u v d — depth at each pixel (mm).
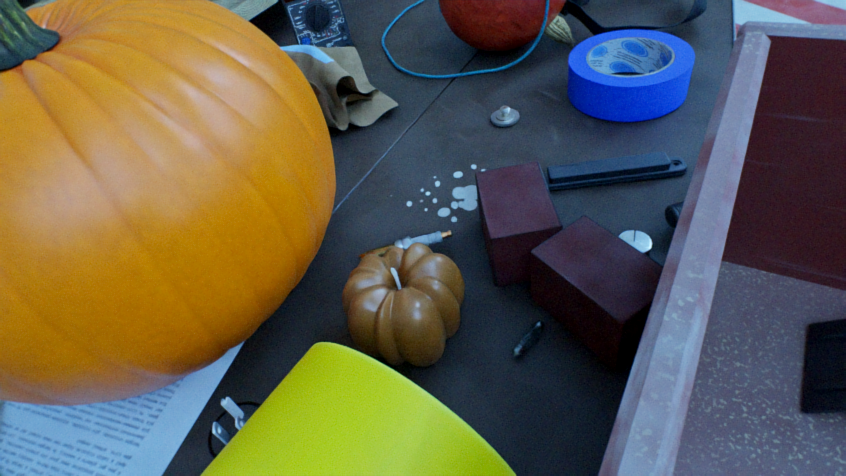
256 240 270
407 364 341
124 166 225
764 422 267
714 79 512
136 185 226
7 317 221
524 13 534
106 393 274
